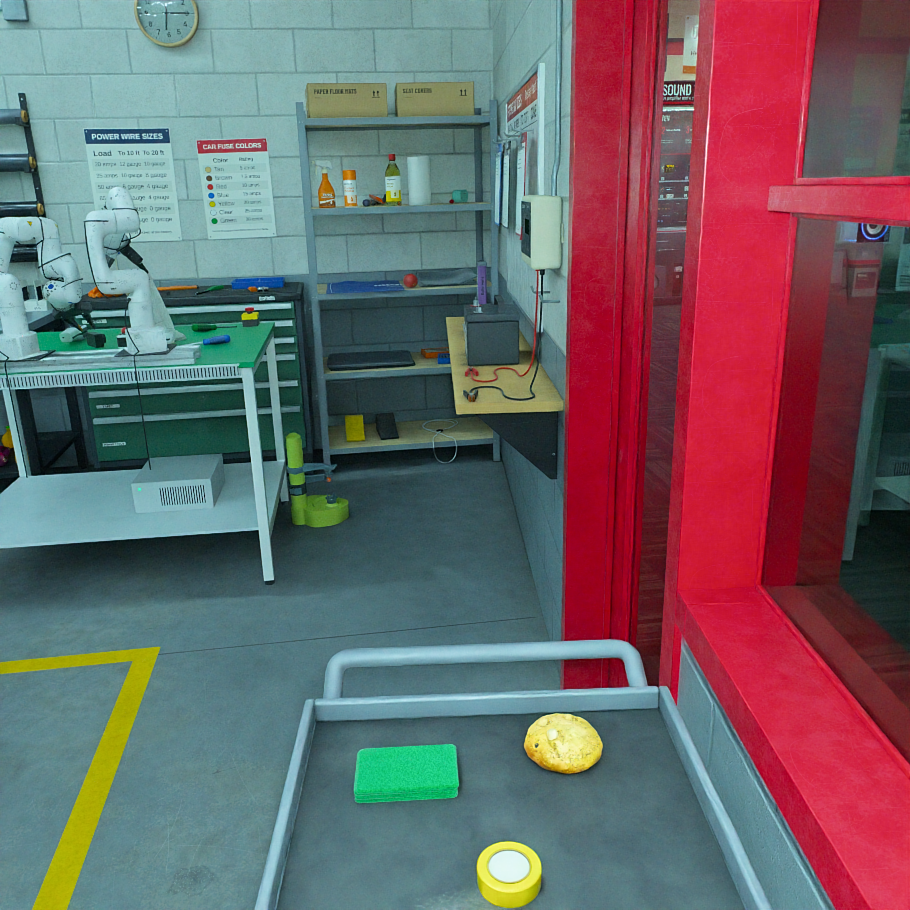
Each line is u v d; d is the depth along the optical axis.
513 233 3.360
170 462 3.519
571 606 2.291
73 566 3.392
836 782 0.801
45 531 3.162
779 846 0.874
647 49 1.741
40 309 4.211
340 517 3.747
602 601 2.288
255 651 2.732
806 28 0.963
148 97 4.136
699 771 0.868
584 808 0.856
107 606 3.056
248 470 3.787
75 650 2.767
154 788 2.117
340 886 0.769
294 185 4.364
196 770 2.178
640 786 0.885
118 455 4.140
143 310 2.857
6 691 2.548
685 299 1.101
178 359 2.891
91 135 4.145
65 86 4.068
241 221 4.374
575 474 2.170
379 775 0.886
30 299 4.276
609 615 2.288
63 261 2.887
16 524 3.237
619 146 1.920
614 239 1.985
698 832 0.821
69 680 2.597
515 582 3.155
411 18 4.204
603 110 1.895
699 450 1.122
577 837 0.819
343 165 4.369
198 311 3.956
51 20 3.975
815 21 0.953
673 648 1.217
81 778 2.160
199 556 3.453
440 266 4.606
